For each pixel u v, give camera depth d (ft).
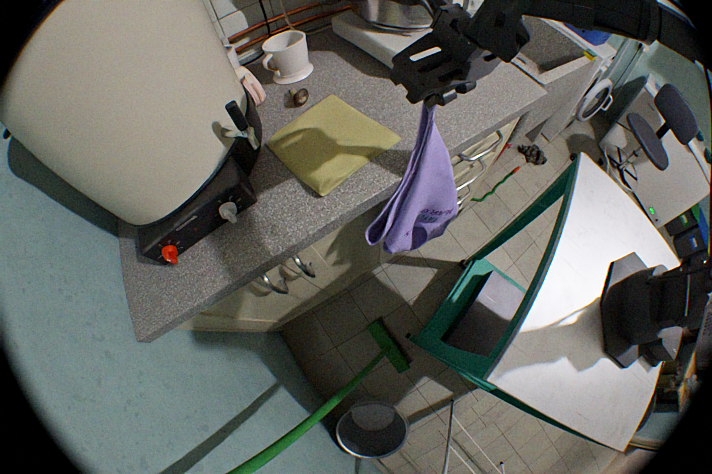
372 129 1.440
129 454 0.383
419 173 1.277
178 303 1.100
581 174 1.156
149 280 1.158
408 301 3.853
